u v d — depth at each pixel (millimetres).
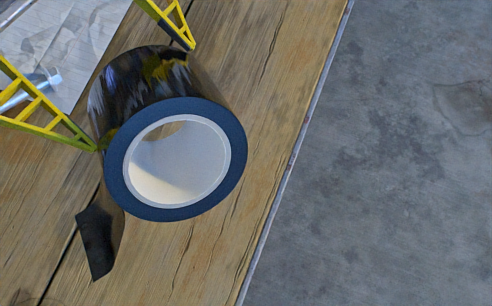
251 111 569
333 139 1561
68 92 570
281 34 605
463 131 1582
